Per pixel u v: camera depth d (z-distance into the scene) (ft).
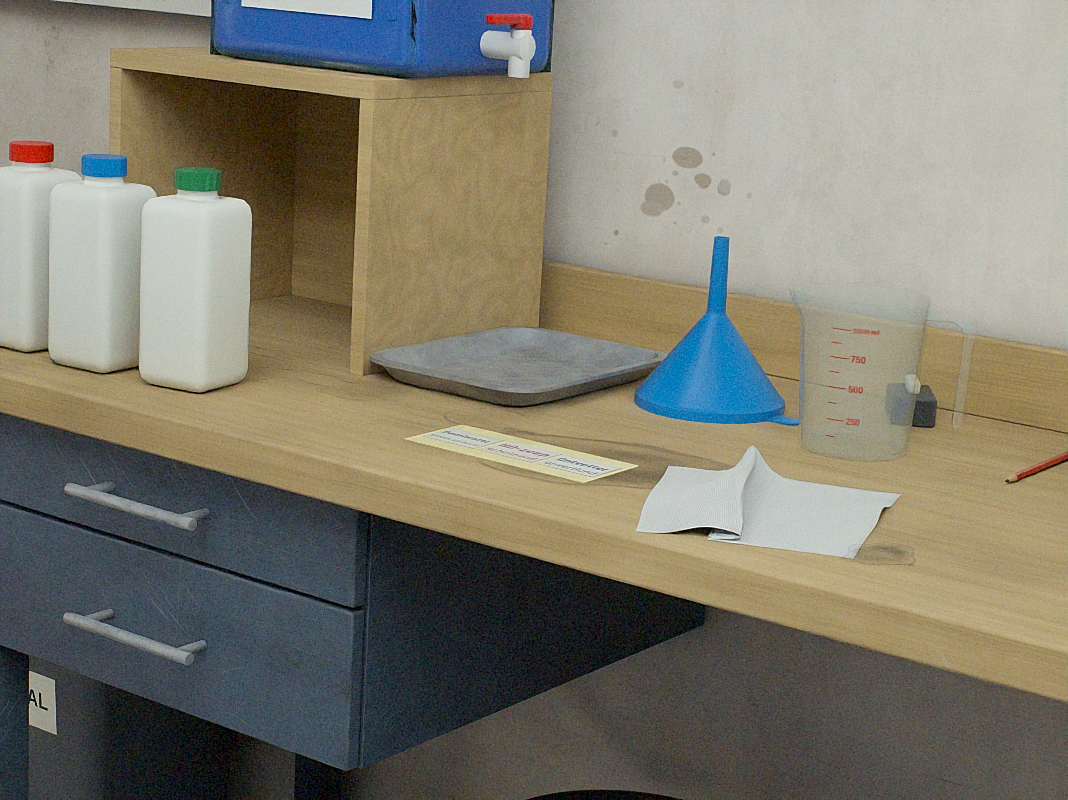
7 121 9.945
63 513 7.040
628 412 6.921
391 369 7.114
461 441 6.399
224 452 6.386
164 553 6.797
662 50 7.762
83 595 7.039
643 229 7.923
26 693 7.573
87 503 6.961
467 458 6.227
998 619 5.035
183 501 6.690
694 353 6.939
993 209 7.085
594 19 7.918
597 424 6.734
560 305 8.110
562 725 8.492
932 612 5.061
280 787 9.500
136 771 8.782
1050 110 6.918
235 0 7.455
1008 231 7.064
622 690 8.289
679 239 7.835
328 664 6.416
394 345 7.330
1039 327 7.048
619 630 7.527
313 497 6.199
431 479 5.977
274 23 7.360
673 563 5.471
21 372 6.993
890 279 7.347
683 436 6.642
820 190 7.459
